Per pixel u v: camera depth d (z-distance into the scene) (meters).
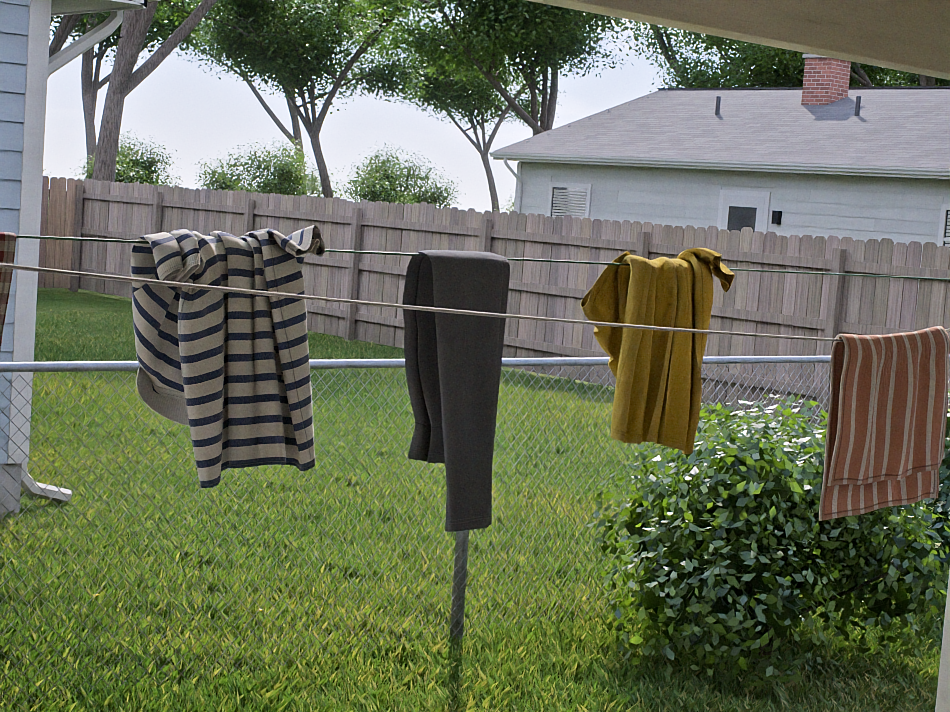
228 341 2.649
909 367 3.491
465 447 2.990
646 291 3.274
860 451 3.416
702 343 3.400
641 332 3.259
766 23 3.534
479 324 3.003
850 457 3.401
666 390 3.323
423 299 2.996
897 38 3.846
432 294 3.012
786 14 3.574
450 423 2.970
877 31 3.793
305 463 2.727
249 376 2.672
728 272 3.435
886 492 3.558
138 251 2.605
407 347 2.994
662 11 3.320
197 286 2.350
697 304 3.385
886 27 3.814
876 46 3.797
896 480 3.587
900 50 3.859
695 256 3.468
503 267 3.042
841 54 3.745
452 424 2.972
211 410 2.609
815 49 3.681
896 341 3.473
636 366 3.283
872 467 3.468
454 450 2.976
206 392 2.601
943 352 3.567
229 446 2.657
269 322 2.689
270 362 2.678
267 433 2.681
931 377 3.559
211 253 2.614
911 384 3.497
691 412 3.397
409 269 2.974
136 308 2.631
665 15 3.327
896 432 3.498
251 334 2.675
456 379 2.971
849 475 3.405
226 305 2.668
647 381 3.293
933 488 3.653
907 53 3.879
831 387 3.386
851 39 3.733
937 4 3.935
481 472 3.020
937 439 3.599
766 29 3.536
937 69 3.965
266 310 2.684
